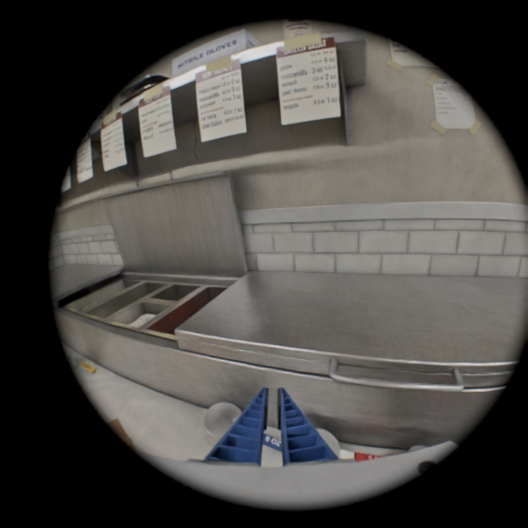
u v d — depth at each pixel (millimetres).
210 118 419
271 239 781
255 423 111
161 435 444
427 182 585
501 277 571
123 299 825
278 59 348
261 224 772
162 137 463
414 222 631
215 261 821
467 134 511
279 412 132
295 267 791
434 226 618
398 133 565
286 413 122
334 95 348
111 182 914
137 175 853
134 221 869
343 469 56
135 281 957
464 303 467
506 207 531
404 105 535
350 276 682
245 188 745
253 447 91
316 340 399
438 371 317
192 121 714
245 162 714
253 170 716
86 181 968
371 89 544
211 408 457
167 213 804
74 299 900
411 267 676
